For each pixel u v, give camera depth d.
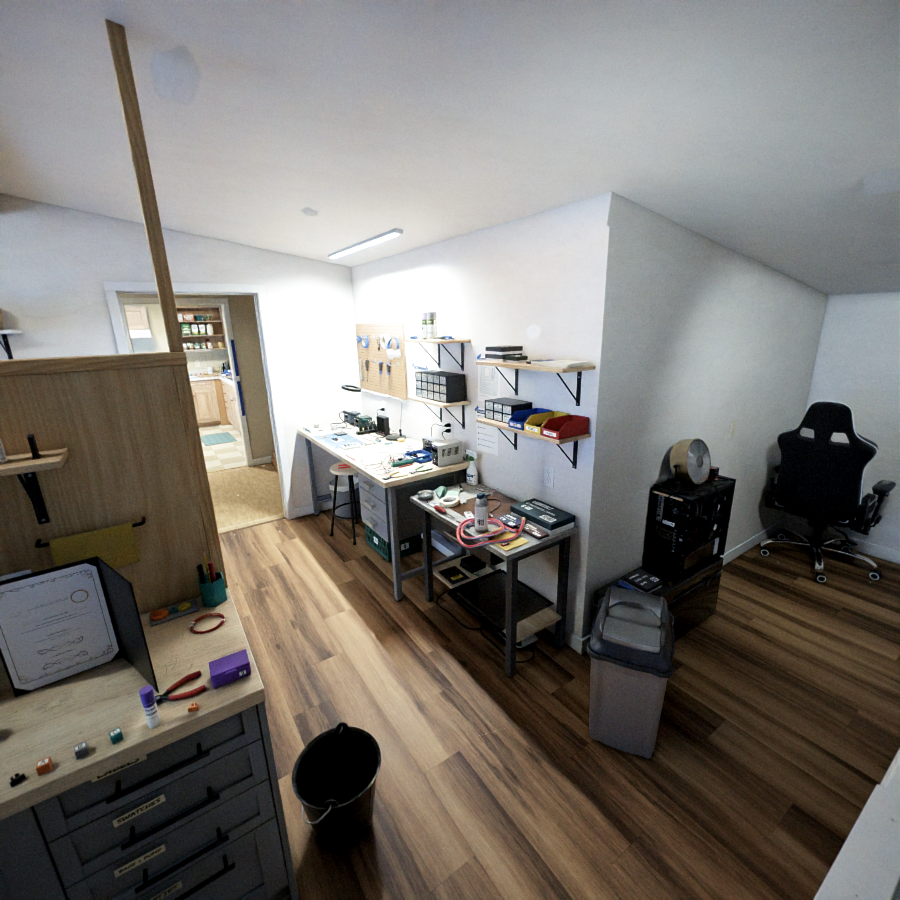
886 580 3.052
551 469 2.391
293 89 1.324
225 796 1.165
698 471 2.462
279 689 2.260
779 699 2.131
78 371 1.202
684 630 2.556
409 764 1.861
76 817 0.975
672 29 0.959
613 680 1.812
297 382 4.011
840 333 3.296
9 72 1.383
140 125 1.176
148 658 1.080
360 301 4.023
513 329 2.451
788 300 2.964
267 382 3.914
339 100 1.359
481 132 1.466
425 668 2.374
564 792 1.736
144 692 0.987
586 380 2.104
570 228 2.028
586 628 2.439
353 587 3.119
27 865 0.942
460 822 1.640
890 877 0.674
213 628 1.328
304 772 1.625
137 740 0.981
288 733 2.015
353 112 1.420
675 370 2.383
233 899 1.255
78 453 1.242
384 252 3.340
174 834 1.109
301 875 1.494
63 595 1.121
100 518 1.303
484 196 2.026
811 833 1.579
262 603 2.964
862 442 2.716
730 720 2.027
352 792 1.746
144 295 4.864
